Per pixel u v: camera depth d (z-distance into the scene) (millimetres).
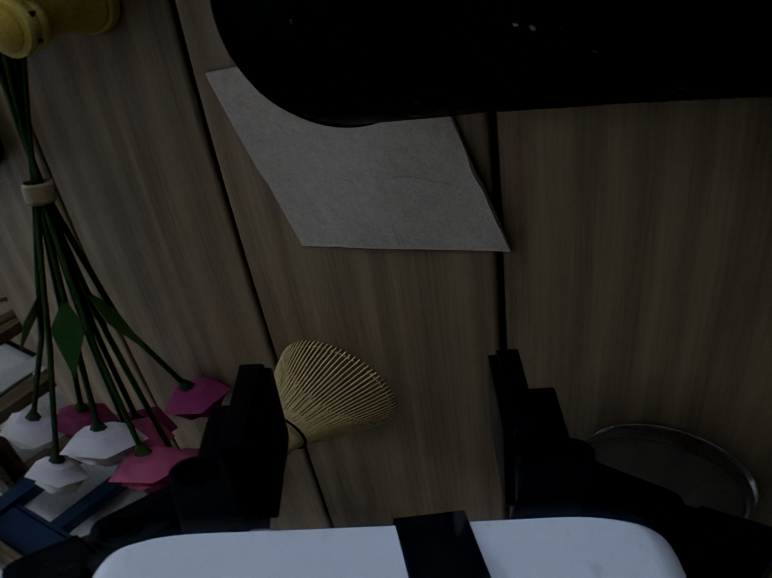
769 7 163
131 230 552
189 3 386
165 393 702
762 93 200
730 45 178
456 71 222
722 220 321
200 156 461
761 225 313
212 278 539
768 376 360
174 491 178
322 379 554
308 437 509
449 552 145
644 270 358
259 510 196
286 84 254
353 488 642
